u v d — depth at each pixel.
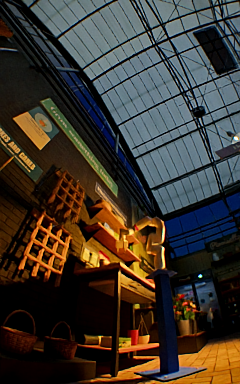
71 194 1.928
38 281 1.109
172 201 6.998
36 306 0.980
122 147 6.311
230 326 3.029
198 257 5.139
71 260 1.543
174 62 4.764
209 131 5.516
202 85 4.886
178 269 5.250
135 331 1.349
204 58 4.421
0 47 1.503
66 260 1.484
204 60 4.456
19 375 0.345
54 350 0.649
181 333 1.603
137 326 1.910
